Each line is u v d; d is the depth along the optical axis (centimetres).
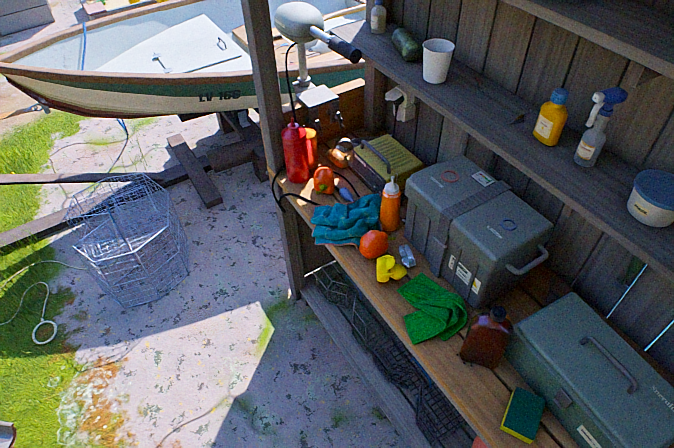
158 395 186.9
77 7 484.4
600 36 71.2
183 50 241.9
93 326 210.0
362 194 150.8
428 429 159.3
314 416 180.0
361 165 150.2
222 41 240.8
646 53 66.2
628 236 80.5
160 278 228.5
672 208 76.8
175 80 195.4
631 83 72.9
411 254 127.7
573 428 94.6
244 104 229.5
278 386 188.8
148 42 253.4
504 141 100.3
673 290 97.2
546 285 124.3
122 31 245.4
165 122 323.6
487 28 112.7
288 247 188.4
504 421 96.4
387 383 180.3
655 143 89.2
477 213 111.0
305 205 147.8
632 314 109.6
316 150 156.4
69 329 209.0
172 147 294.9
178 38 255.5
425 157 160.0
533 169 93.6
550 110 93.9
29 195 274.1
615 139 95.2
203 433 176.1
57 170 290.0
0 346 203.1
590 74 94.1
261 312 213.7
